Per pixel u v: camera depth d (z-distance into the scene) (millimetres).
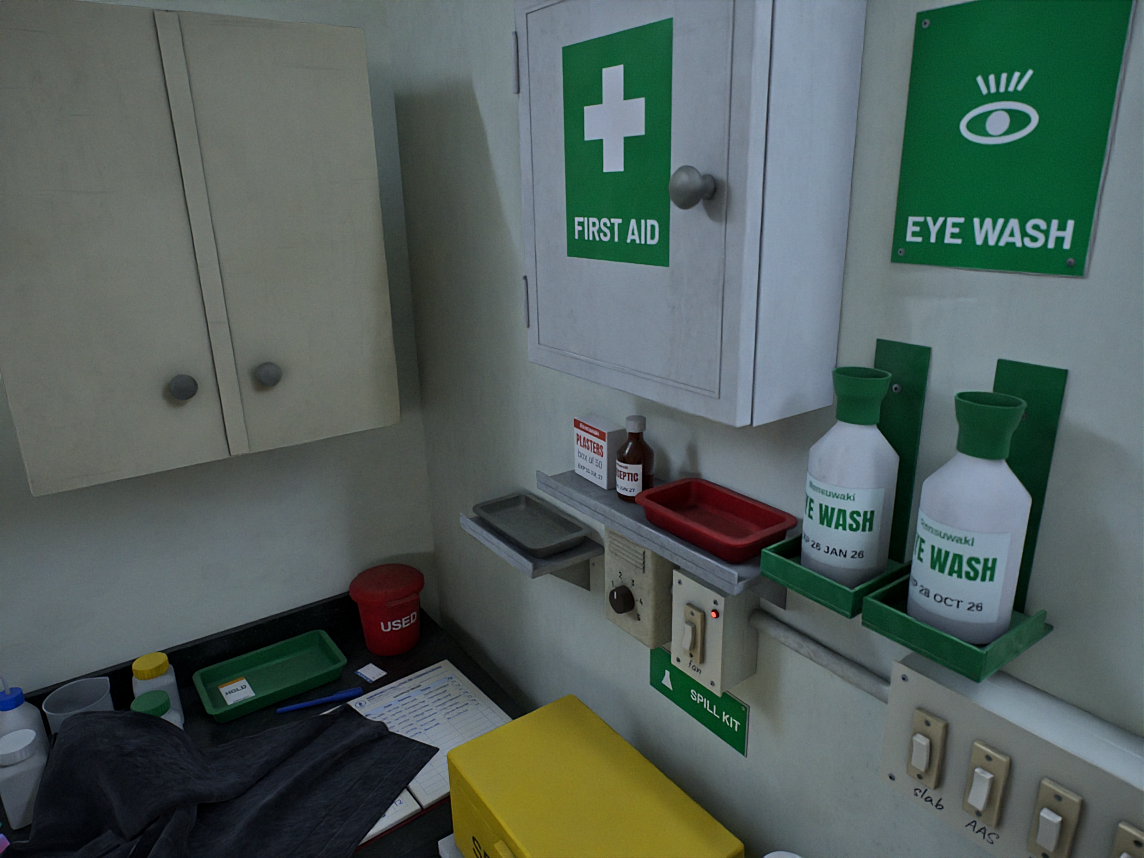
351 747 1181
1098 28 494
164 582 1342
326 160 1072
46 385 945
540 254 849
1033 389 571
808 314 671
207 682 1384
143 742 1103
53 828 1018
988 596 553
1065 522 575
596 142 731
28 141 878
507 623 1418
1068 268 536
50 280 922
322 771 1147
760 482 823
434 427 1515
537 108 800
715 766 987
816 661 778
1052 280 549
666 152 658
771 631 822
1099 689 579
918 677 635
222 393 1062
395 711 1296
